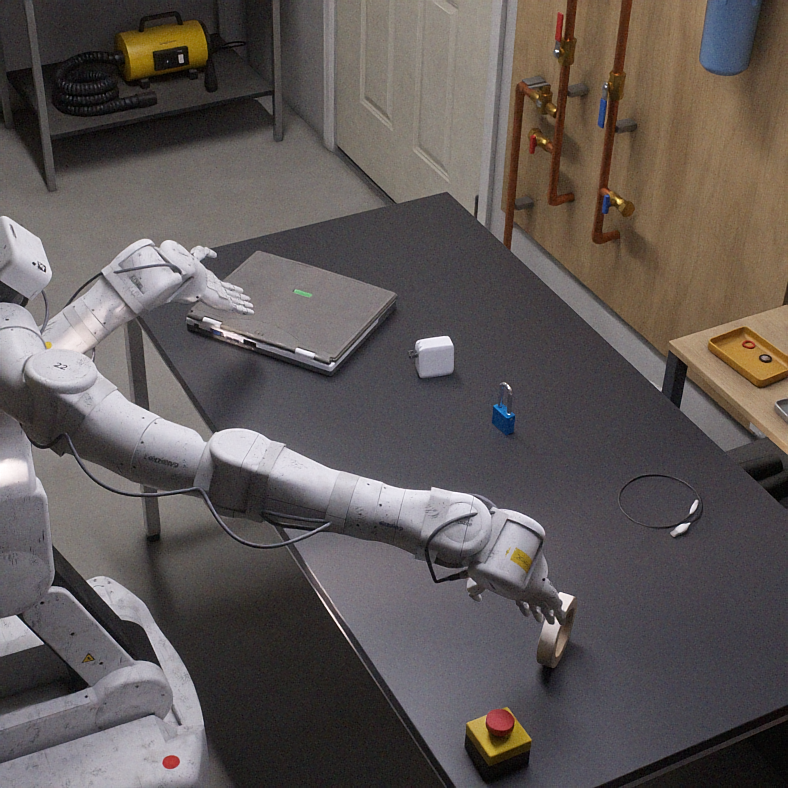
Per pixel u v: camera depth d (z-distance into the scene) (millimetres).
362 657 2293
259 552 3511
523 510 2540
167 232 4629
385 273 3114
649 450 2676
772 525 2525
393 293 2987
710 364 2799
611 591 2392
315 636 3304
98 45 5255
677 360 2852
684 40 3182
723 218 3230
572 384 2826
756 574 2431
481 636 2307
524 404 2773
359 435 2689
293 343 2843
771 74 2965
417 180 4563
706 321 3389
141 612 2866
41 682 2730
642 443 2691
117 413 1960
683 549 2473
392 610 2347
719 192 3217
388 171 4732
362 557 2440
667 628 2330
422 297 3047
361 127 4825
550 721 2178
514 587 1920
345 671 3225
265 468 1927
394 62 4493
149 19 4895
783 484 3028
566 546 2472
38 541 2312
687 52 3184
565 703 2205
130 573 3445
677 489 2593
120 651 2579
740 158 3123
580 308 3906
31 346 2016
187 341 2905
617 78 3316
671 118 3298
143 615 2867
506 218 3941
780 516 2544
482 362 2874
